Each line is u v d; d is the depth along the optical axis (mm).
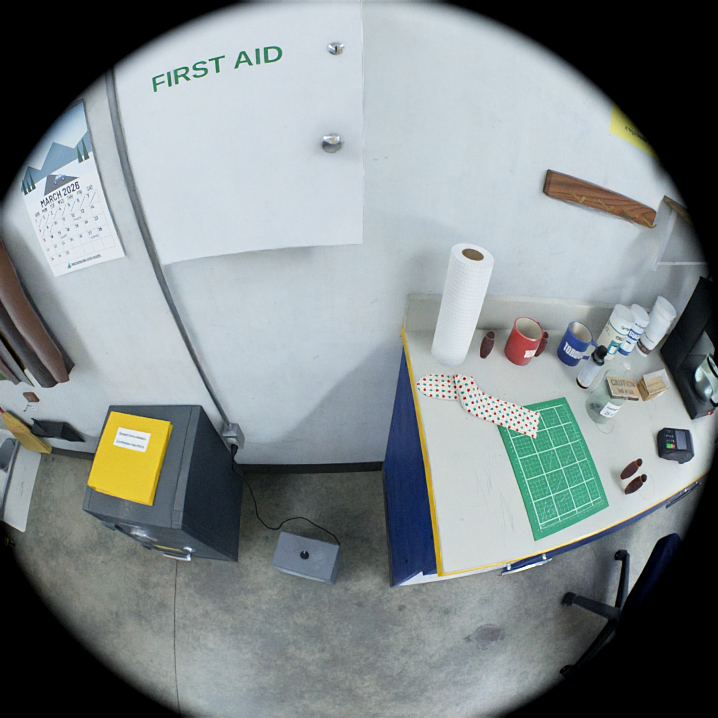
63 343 869
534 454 638
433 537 611
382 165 569
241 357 965
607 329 762
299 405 1154
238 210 483
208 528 1055
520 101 428
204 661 964
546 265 734
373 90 448
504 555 515
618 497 545
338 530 1403
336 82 334
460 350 751
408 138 523
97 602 1051
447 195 614
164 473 964
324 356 975
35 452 1494
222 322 861
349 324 886
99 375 1002
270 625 1116
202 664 952
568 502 560
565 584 1112
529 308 813
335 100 356
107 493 898
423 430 698
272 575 1267
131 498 872
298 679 949
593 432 659
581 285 773
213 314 838
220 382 1049
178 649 983
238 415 1194
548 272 750
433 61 391
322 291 803
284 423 1239
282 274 760
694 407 614
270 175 443
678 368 708
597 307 800
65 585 1059
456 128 498
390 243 707
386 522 1385
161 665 905
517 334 739
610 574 1075
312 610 1168
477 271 587
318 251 718
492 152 529
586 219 616
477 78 407
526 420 687
